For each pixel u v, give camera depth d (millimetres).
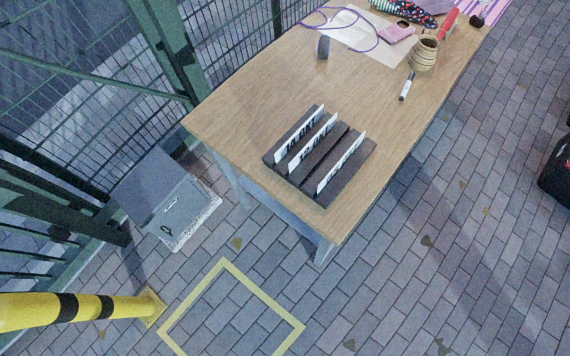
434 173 1678
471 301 1390
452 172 1674
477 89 1911
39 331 1420
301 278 1498
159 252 1580
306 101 836
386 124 796
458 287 1425
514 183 1625
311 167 724
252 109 834
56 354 1371
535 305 1350
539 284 1389
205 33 2242
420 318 1382
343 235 688
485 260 1466
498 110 1837
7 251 1047
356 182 736
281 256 1546
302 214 712
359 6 1006
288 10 2302
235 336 1400
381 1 968
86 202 1411
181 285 1507
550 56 2025
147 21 1056
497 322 1335
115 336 1405
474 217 1562
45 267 1564
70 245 1337
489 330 1324
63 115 2022
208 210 1598
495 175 1652
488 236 1515
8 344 1297
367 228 1578
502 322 1333
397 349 1333
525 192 1599
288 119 815
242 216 1637
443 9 974
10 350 1390
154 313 1443
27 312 684
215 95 863
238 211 1649
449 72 866
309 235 1258
